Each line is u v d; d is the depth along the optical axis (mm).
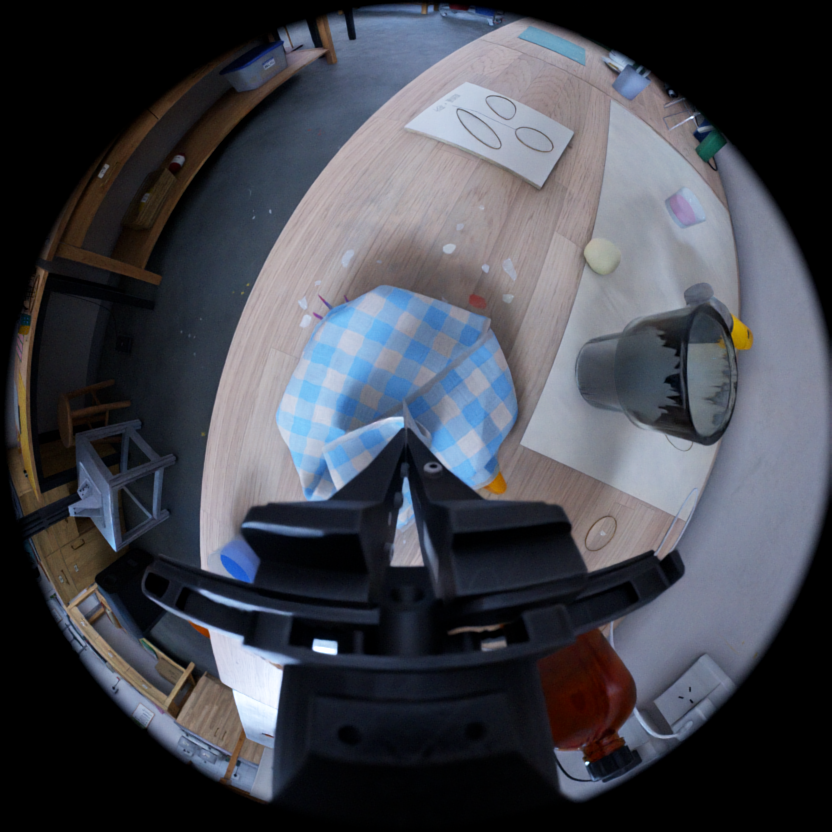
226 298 897
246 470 202
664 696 98
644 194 168
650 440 212
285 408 175
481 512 51
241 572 191
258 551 50
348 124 765
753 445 164
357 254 180
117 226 550
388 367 164
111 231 527
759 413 160
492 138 156
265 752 503
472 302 188
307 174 818
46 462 394
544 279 187
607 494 219
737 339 160
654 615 217
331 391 172
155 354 906
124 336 849
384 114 151
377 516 65
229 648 244
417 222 177
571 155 163
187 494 1023
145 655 1084
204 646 1243
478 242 181
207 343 922
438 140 160
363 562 52
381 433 151
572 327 193
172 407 954
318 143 782
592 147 159
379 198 172
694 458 220
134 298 701
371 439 154
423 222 177
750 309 174
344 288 184
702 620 138
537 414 202
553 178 170
